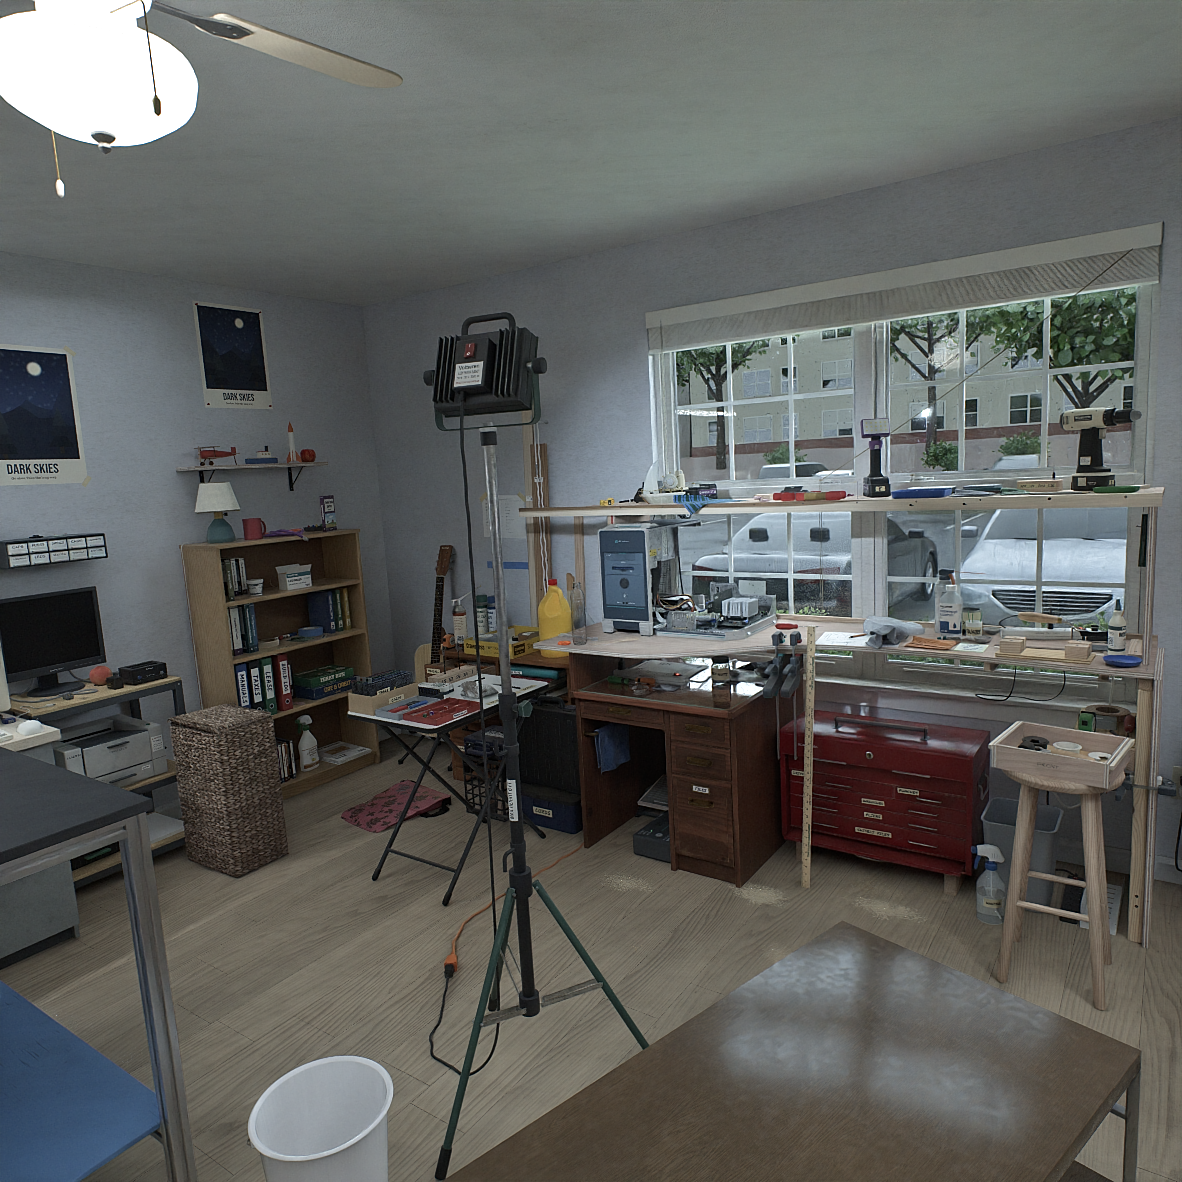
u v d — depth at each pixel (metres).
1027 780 2.239
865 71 2.119
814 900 2.860
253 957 2.708
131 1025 2.397
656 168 2.732
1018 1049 1.481
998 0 1.816
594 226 3.353
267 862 3.362
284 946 2.762
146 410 3.705
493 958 1.927
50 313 3.377
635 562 3.251
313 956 2.694
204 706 3.926
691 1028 1.584
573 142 2.474
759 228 3.318
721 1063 1.488
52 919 2.805
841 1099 1.390
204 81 1.976
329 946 2.747
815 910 2.797
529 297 3.998
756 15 1.821
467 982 2.510
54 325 3.391
